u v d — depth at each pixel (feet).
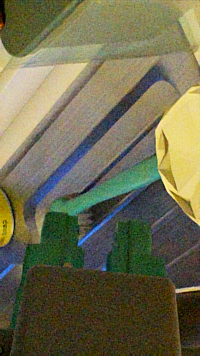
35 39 1.878
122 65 2.975
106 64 3.050
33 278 0.583
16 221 3.746
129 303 0.567
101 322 0.545
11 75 3.293
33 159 3.555
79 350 0.516
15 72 3.267
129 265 0.808
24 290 0.575
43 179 3.511
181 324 1.805
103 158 3.181
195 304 1.855
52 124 3.398
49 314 0.546
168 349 0.527
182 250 2.877
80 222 3.243
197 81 2.665
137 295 0.577
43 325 0.535
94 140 3.201
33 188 3.587
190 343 1.823
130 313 0.557
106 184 3.005
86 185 3.281
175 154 2.049
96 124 3.151
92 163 3.244
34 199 3.610
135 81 2.927
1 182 3.808
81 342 0.524
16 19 1.928
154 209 2.972
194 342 1.831
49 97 3.404
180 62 2.726
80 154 3.288
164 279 0.600
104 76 3.070
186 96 1.967
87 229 3.333
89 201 3.070
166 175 2.058
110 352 0.518
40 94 3.456
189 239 2.840
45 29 1.839
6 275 3.945
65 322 0.540
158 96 2.871
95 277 0.591
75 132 3.271
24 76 3.316
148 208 2.999
